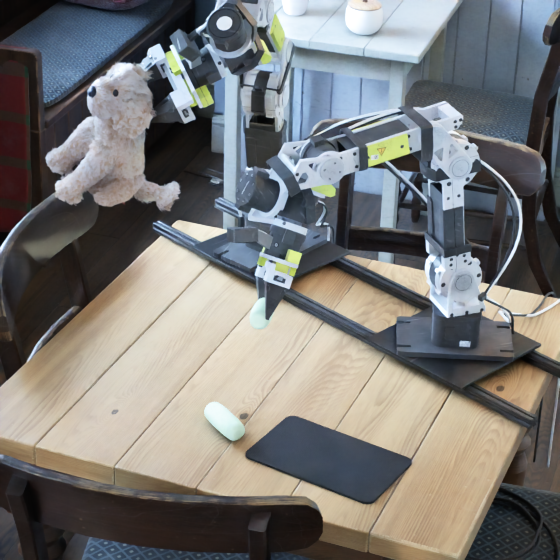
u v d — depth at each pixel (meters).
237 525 2.313
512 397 2.832
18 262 2.987
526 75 4.992
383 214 4.636
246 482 2.573
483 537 2.903
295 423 2.722
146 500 2.293
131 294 3.103
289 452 2.646
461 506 2.541
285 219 2.672
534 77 4.987
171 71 2.749
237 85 4.587
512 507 2.985
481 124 4.617
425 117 2.732
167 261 3.229
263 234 2.656
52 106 4.687
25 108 4.537
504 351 2.906
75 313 3.246
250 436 2.690
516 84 5.014
